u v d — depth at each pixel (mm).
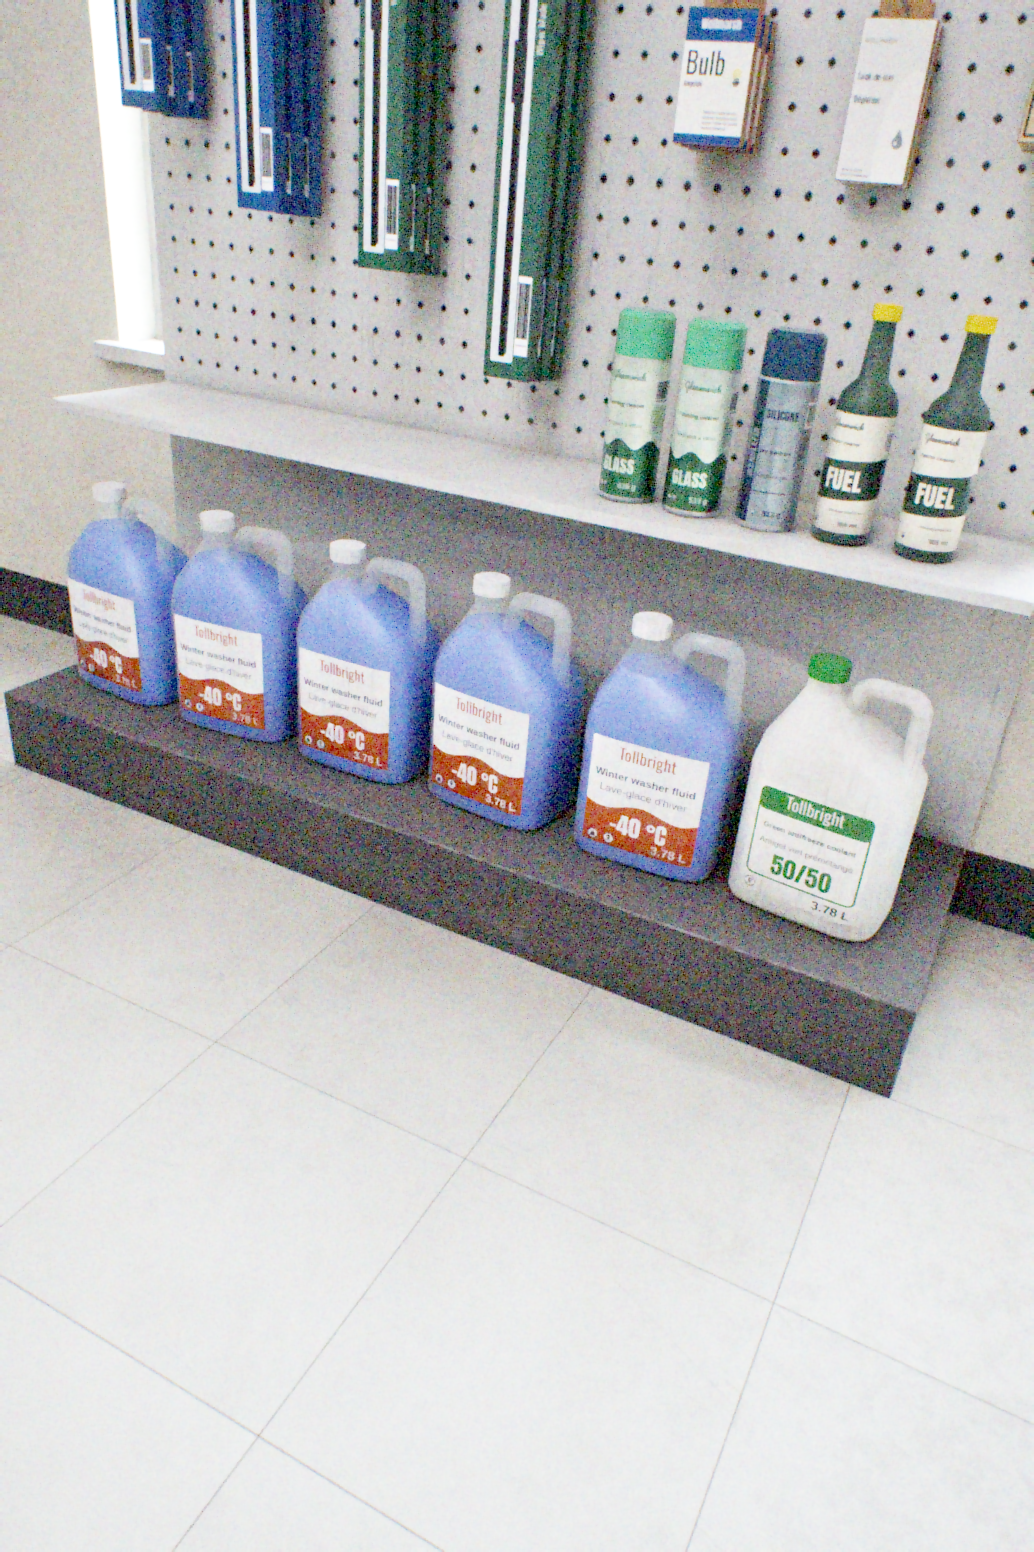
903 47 1061
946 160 1127
